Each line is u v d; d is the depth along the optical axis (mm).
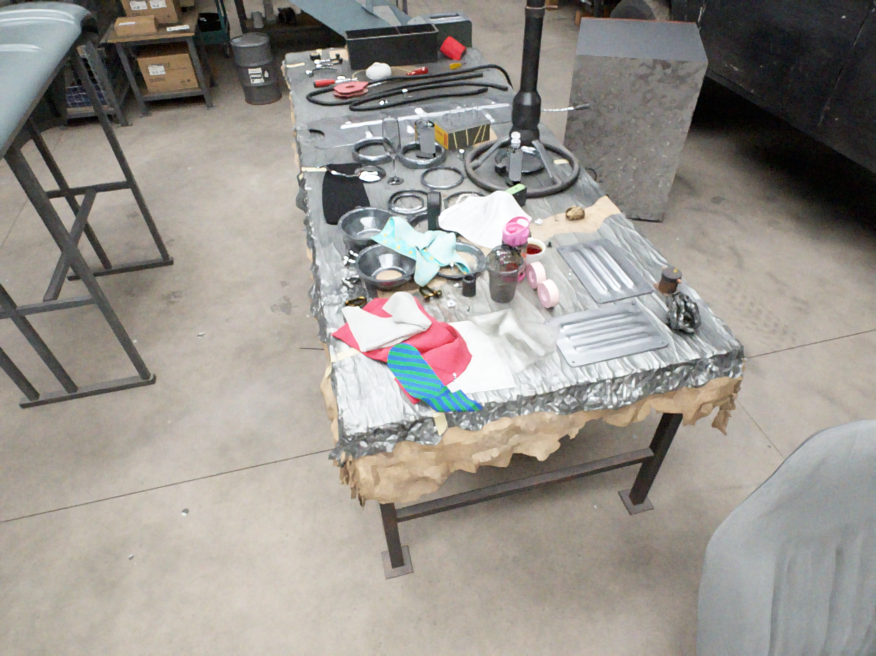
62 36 2076
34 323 2620
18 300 2741
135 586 1743
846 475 999
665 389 1332
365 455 1210
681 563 1770
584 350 1329
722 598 1104
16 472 2043
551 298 1402
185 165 3713
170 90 4289
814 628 1167
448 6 6337
